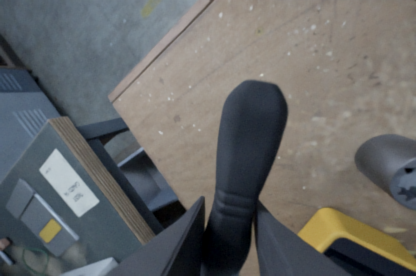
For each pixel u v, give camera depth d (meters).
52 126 0.344
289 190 0.197
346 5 0.135
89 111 1.423
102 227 0.400
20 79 1.329
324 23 0.142
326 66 0.151
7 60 1.352
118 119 0.518
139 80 0.209
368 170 0.145
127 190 0.436
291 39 0.152
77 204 0.399
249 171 0.075
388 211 0.173
